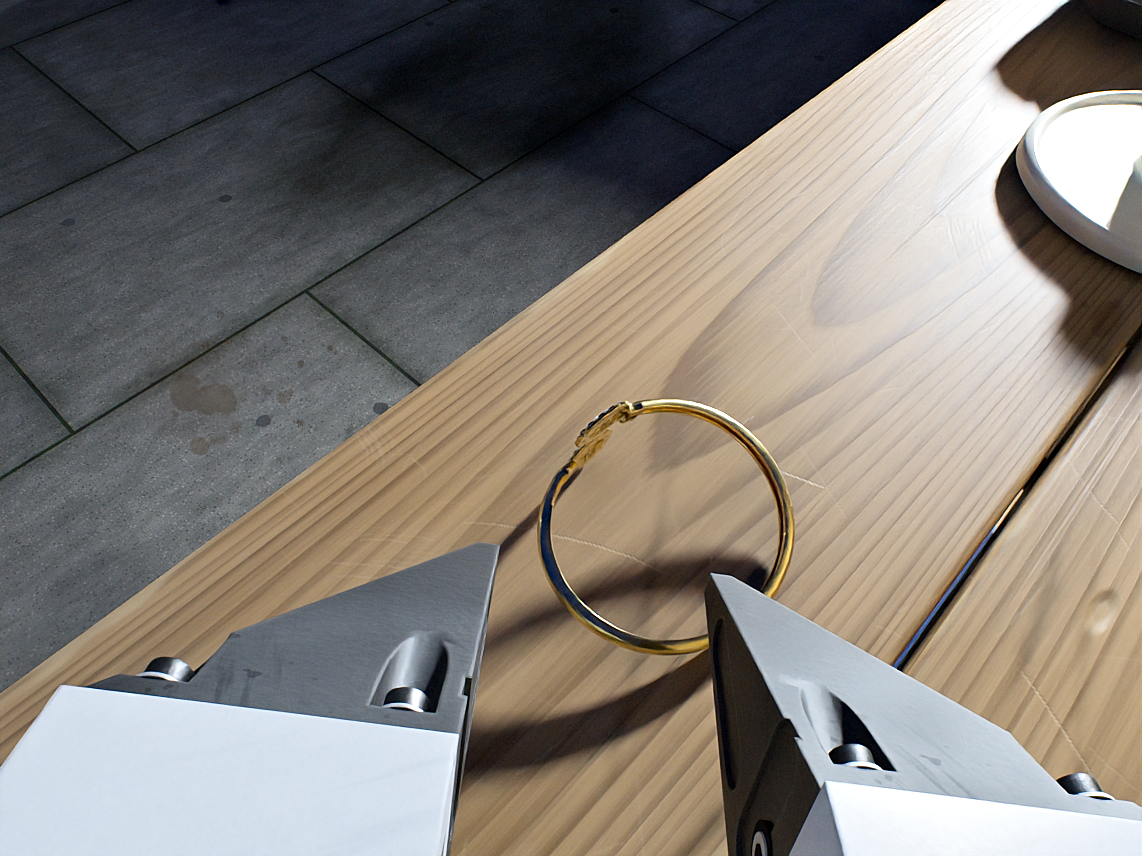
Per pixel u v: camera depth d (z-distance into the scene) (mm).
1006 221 266
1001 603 187
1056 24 340
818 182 277
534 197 1670
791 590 188
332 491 203
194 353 1412
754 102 1879
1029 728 170
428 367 1398
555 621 183
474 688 120
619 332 235
